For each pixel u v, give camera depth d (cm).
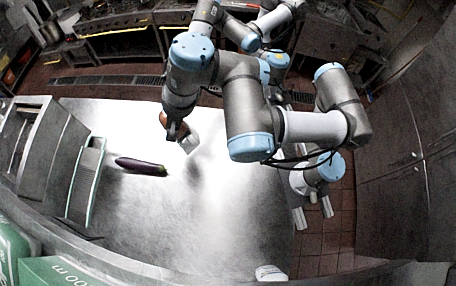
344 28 118.7
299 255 126.9
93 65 207.6
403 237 69.1
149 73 198.3
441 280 76.8
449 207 40.7
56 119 49.6
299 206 61.1
